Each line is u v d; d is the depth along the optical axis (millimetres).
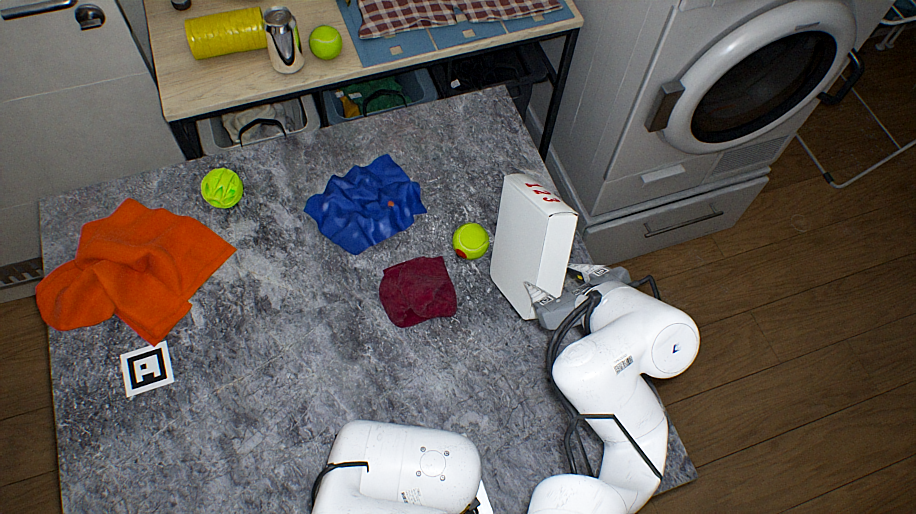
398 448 736
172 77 1329
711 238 2266
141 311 1116
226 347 1127
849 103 2588
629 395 669
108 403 1073
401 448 736
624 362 660
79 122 1526
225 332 1139
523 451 1067
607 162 1640
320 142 1336
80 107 1490
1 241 1791
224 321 1149
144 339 1127
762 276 2205
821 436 1959
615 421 657
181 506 1005
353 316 1164
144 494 1010
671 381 2021
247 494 1018
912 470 1922
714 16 1254
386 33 1402
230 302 1166
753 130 1627
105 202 1250
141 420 1063
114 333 1129
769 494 1874
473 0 1455
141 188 1268
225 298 1169
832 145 2483
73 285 1098
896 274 2232
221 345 1128
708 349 2075
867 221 2328
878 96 2613
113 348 1117
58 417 1058
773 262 2233
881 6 1416
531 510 578
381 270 1208
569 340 1160
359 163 1316
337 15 1429
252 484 1025
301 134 1344
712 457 1917
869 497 1881
